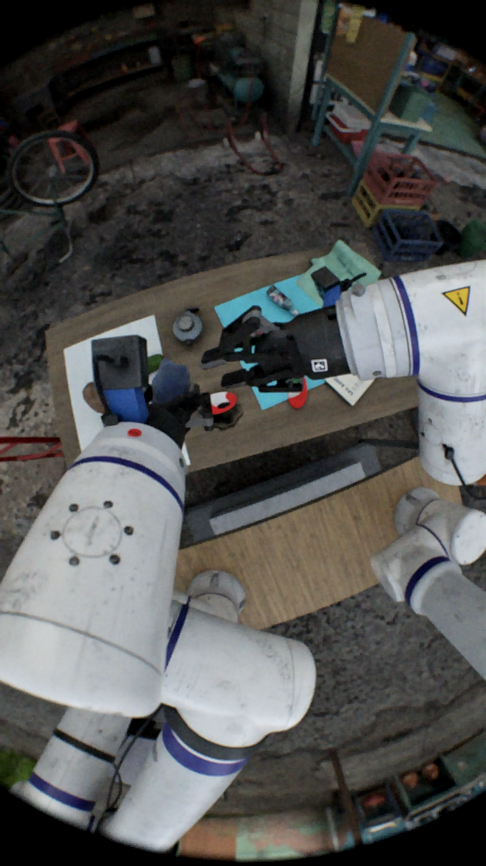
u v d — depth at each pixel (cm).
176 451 21.7
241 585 79.5
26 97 123.4
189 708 14.8
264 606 80.7
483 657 25.6
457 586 41.1
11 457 93.4
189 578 81.1
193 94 172.8
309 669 17.9
